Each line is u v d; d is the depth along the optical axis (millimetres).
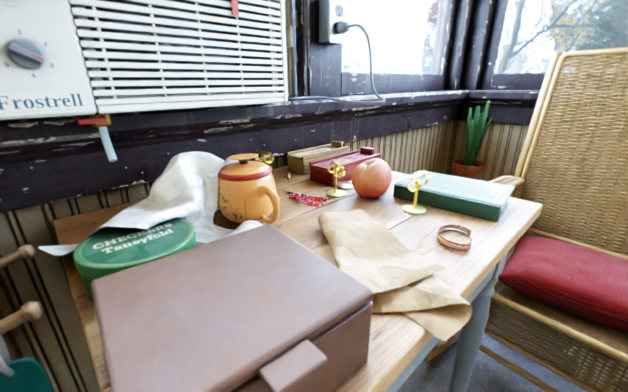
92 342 277
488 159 1515
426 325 289
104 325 196
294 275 244
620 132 914
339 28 794
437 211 547
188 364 167
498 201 509
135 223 367
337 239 409
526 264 800
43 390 307
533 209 551
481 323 655
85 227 503
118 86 452
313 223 507
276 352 176
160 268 255
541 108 1071
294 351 179
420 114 1280
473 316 656
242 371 164
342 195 623
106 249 336
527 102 1306
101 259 316
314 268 253
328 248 425
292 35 796
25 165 480
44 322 568
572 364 735
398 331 285
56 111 401
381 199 607
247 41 560
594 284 713
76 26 410
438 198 554
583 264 784
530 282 767
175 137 617
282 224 505
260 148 775
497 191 554
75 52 399
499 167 1488
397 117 1167
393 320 298
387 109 1072
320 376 212
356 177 585
